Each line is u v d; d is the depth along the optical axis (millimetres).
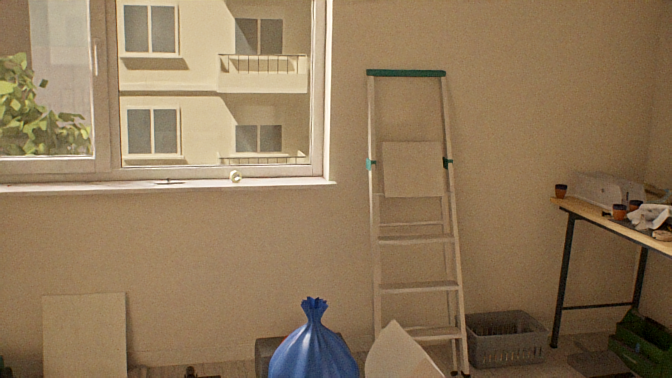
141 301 3391
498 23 3509
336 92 3398
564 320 3944
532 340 3552
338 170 3478
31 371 3329
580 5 3587
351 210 3535
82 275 3304
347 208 3528
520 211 3746
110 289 3347
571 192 3791
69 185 3246
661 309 3761
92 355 3303
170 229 3353
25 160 3239
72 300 3293
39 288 3272
